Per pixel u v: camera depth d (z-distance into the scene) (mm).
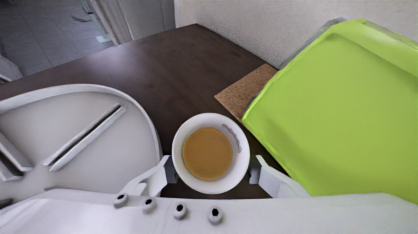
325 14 175
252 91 201
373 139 61
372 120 58
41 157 90
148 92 164
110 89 129
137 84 169
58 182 84
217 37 304
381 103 53
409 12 125
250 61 264
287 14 208
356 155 71
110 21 871
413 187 55
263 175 76
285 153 126
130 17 889
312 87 76
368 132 61
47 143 96
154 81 178
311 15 187
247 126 155
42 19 1394
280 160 132
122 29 924
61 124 108
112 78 167
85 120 115
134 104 134
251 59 270
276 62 282
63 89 122
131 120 125
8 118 100
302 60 73
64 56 1087
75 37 1289
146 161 106
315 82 73
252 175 80
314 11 181
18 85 132
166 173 82
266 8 223
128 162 102
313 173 107
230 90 192
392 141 55
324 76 67
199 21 350
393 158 57
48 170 80
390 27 141
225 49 273
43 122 105
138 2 871
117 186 91
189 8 340
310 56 69
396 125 51
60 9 1624
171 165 82
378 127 57
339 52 57
